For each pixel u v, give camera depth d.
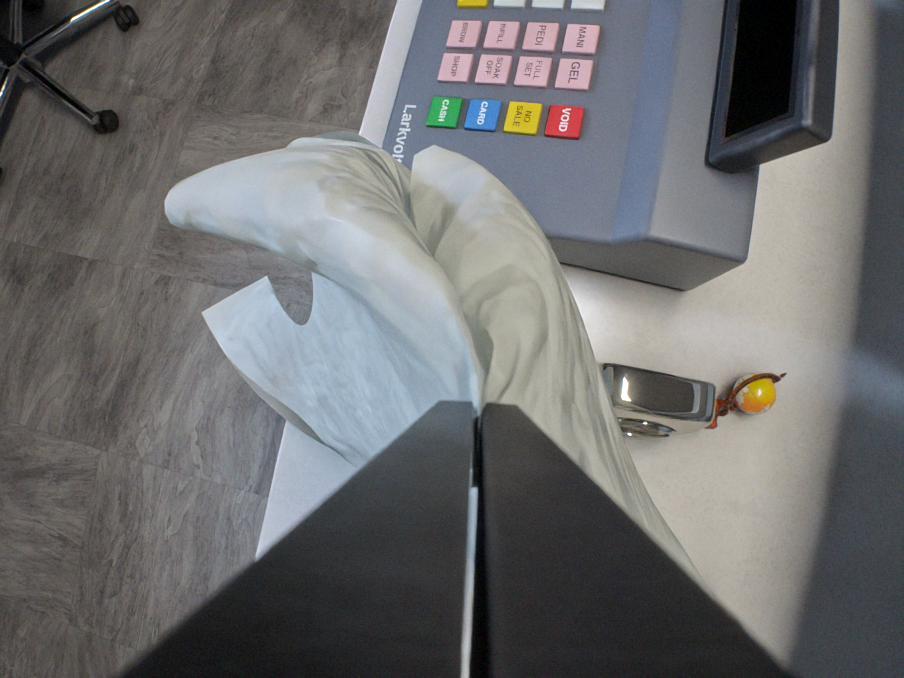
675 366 0.444
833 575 0.424
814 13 0.284
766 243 0.451
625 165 0.379
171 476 1.205
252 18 1.303
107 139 1.285
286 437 0.447
